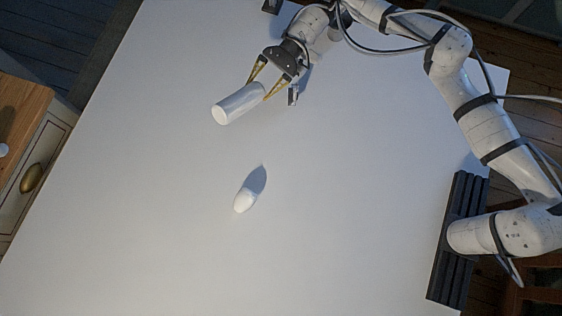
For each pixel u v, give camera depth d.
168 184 1.046
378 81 1.145
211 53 1.161
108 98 1.113
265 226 1.019
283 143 1.085
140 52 1.158
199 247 1.000
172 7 1.204
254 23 1.193
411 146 1.089
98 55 2.029
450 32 0.794
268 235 1.012
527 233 0.665
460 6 2.023
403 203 1.043
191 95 1.121
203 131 1.090
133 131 1.087
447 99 0.830
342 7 0.937
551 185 0.691
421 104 1.126
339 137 1.093
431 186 1.058
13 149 0.990
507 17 2.000
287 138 1.089
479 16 2.119
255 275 0.983
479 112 0.750
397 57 1.169
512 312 1.411
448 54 0.785
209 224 1.017
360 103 1.124
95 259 0.987
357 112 1.115
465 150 1.089
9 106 1.023
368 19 0.875
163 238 1.005
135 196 1.035
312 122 1.104
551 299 1.245
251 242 1.006
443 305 0.971
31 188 1.072
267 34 1.183
